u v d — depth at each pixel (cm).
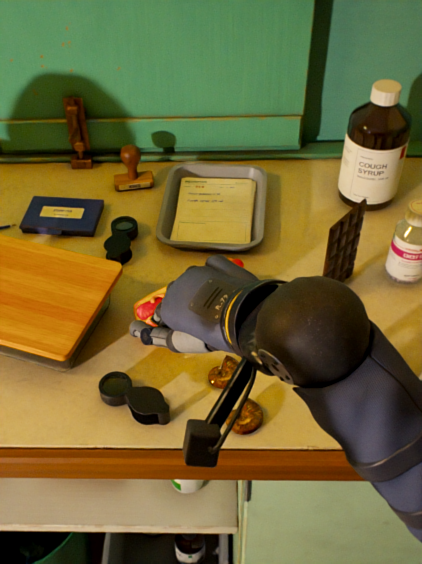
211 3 88.5
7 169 106.1
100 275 80.2
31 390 76.8
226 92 97.7
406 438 42.1
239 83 96.7
